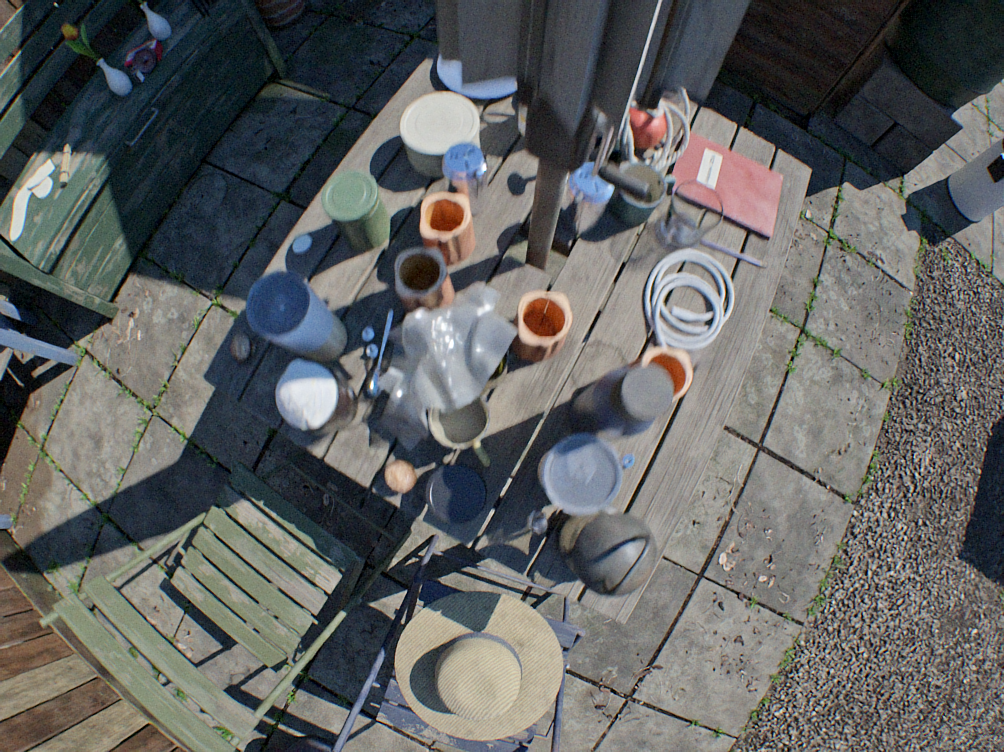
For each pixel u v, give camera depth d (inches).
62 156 46.51
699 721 49.60
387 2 70.97
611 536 20.42
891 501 54.27
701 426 28.32
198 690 26.77
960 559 51.78
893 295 59.59
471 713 31.63
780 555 53.44
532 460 28.16
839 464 55.30
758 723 49.00
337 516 55.49
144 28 50.51
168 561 54.35
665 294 29.92
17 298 57.89
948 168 64.31
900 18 44.88
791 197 31.23
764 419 56.71
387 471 26.99
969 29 35.44
